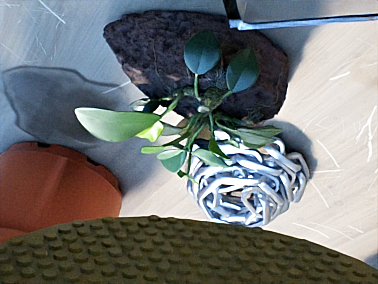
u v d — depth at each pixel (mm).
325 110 417
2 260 120
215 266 128
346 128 428
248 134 320
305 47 374
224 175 446
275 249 140
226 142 347
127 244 133
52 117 491
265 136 317
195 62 331
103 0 377
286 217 542
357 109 410
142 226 144
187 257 132
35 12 398
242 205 497
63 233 136
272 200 457
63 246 131
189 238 140
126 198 574
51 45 421
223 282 123
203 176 463
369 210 506
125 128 342
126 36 369
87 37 407
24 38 421
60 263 122
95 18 391
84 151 522
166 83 349
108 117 330
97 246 131
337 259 139
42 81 454
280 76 361
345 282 129
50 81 452
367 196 490
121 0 374
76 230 139
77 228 140
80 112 328
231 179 441
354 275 132
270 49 364
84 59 426
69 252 128
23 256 124
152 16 370
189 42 329
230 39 353
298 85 403
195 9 368
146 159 512
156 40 359
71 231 138
